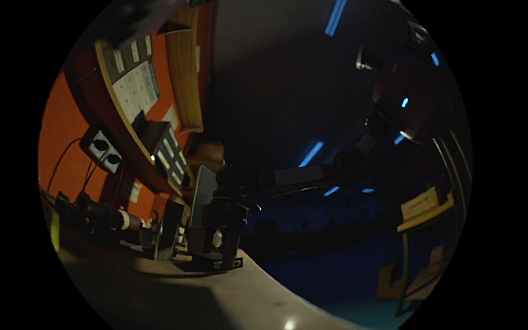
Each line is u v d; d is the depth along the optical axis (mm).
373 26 606
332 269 2129
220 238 686
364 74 1393
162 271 110
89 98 137
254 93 2012
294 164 3858
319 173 332
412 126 185
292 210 6233
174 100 816
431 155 1557
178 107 876
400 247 1452
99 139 227
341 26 850
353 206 6841
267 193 354
